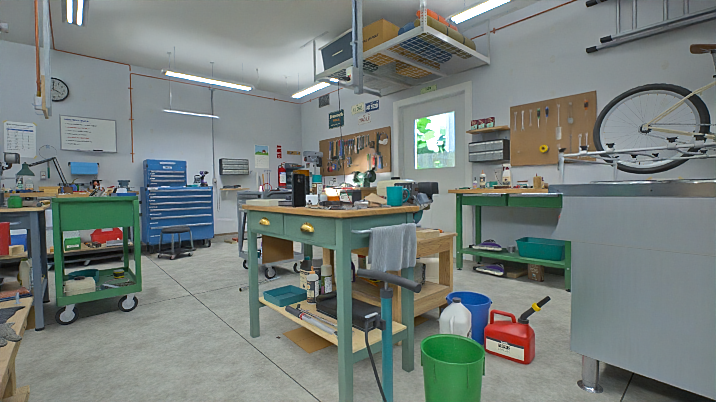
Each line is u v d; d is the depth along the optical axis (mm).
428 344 1334
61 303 2100
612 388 1393
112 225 2302
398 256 1385
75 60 4285
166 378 1529
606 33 2847
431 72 3970
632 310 1247
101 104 4478
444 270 2168
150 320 2224
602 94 2886
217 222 5545
